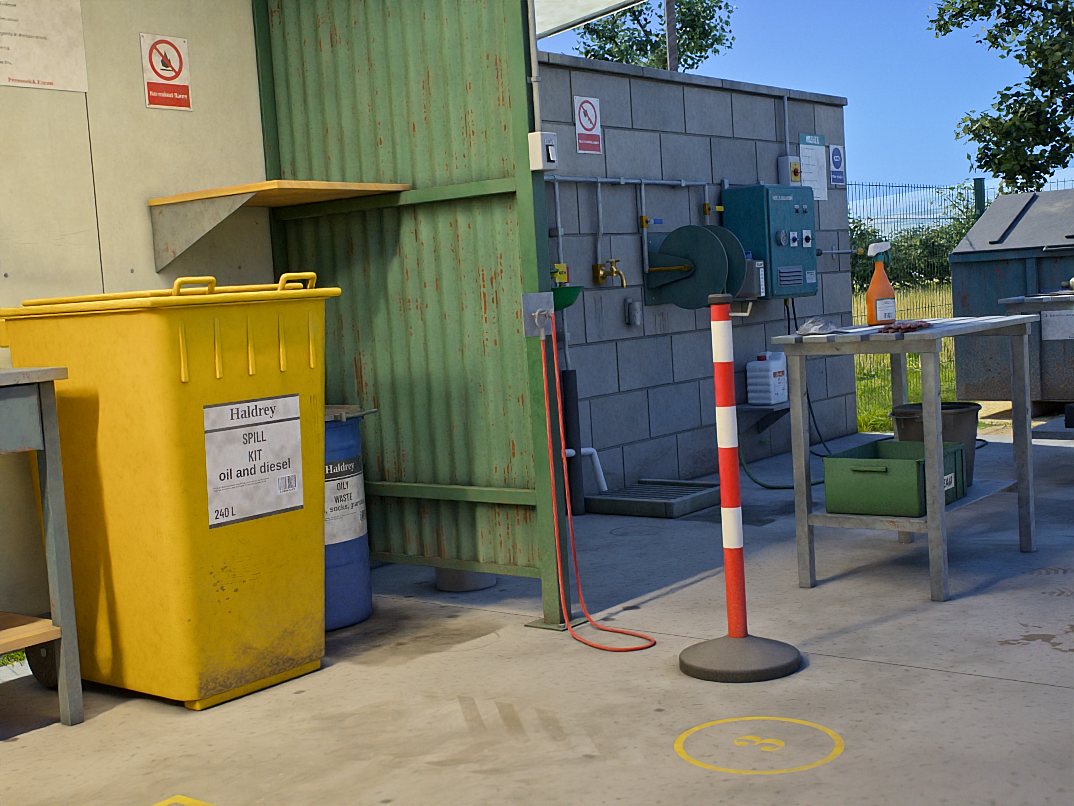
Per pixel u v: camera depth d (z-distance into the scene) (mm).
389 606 4271
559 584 3875
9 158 3759
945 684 3131
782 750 2766
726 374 3306
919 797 2481
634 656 3524
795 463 4141
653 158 6287
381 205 4165
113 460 3297
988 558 4415
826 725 2900
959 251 8317
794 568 4445
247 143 4406
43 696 3514
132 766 2926
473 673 3462
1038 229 8243
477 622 3991
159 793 2752
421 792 2661
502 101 3901
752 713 3009
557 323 5718
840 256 7787
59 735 3178
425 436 4219
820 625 3715
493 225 3961
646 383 6239
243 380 3329
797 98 7341
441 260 4089
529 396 3929
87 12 3951
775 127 7203
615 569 4604
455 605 4226
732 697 3131
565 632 3811
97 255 3973
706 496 5695
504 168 3919
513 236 3922
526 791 2630
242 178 4390
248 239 4408
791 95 7277
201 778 2823
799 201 6804
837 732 2853
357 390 4394
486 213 3977
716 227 6189
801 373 4110
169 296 3136
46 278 3845
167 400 3166
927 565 4368
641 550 4900
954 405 4581
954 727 2840
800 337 4063
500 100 3904
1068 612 3693
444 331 4115
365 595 4091
